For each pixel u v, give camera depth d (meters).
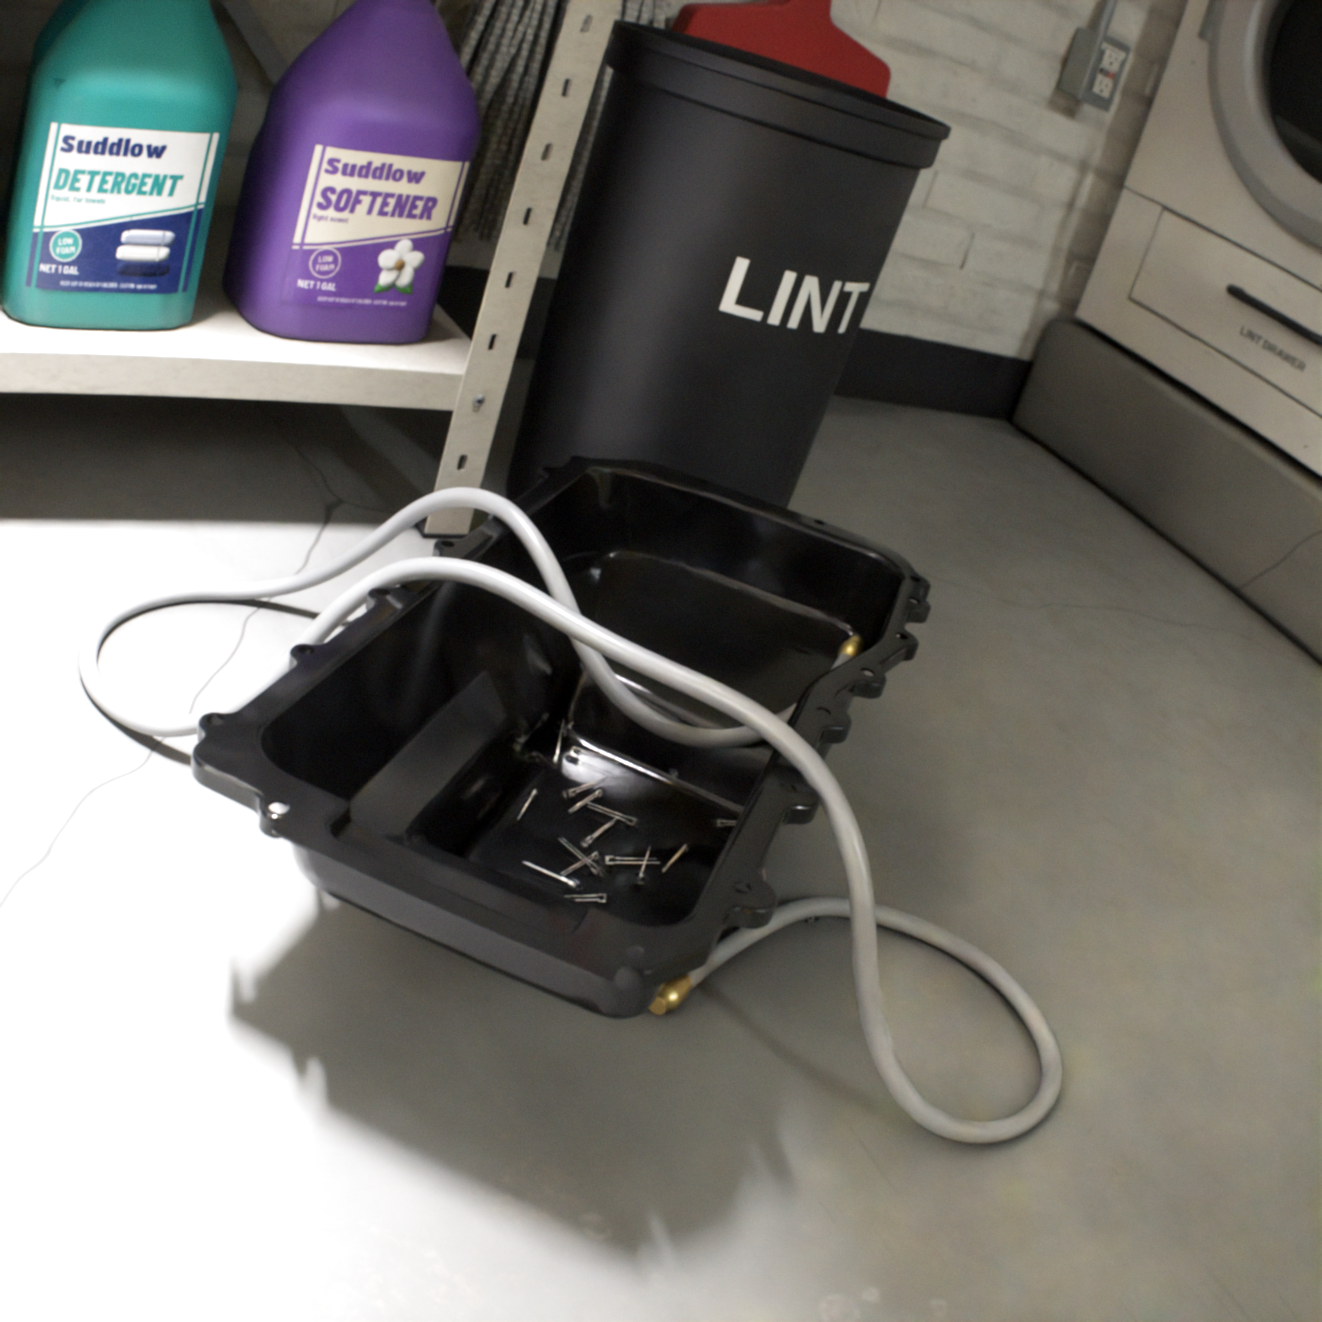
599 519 0.892
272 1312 0.430
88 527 0.876
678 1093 0.601
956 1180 0.594
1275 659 1.377
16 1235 0.412
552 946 0.460
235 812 0.677
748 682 0.840
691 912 0.499
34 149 0.746
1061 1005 0.738
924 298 1.672
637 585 0.891
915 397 1.761
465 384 0.951
